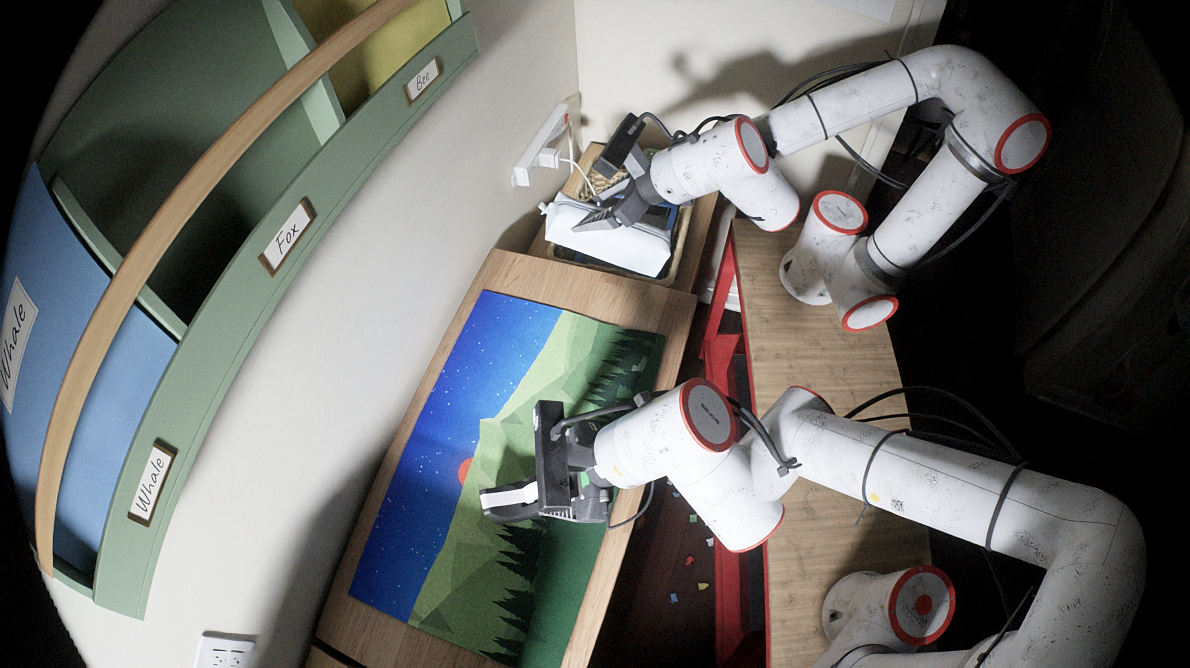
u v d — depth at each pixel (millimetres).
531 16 848
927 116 1579
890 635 530
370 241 629
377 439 763
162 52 227
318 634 612
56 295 186
